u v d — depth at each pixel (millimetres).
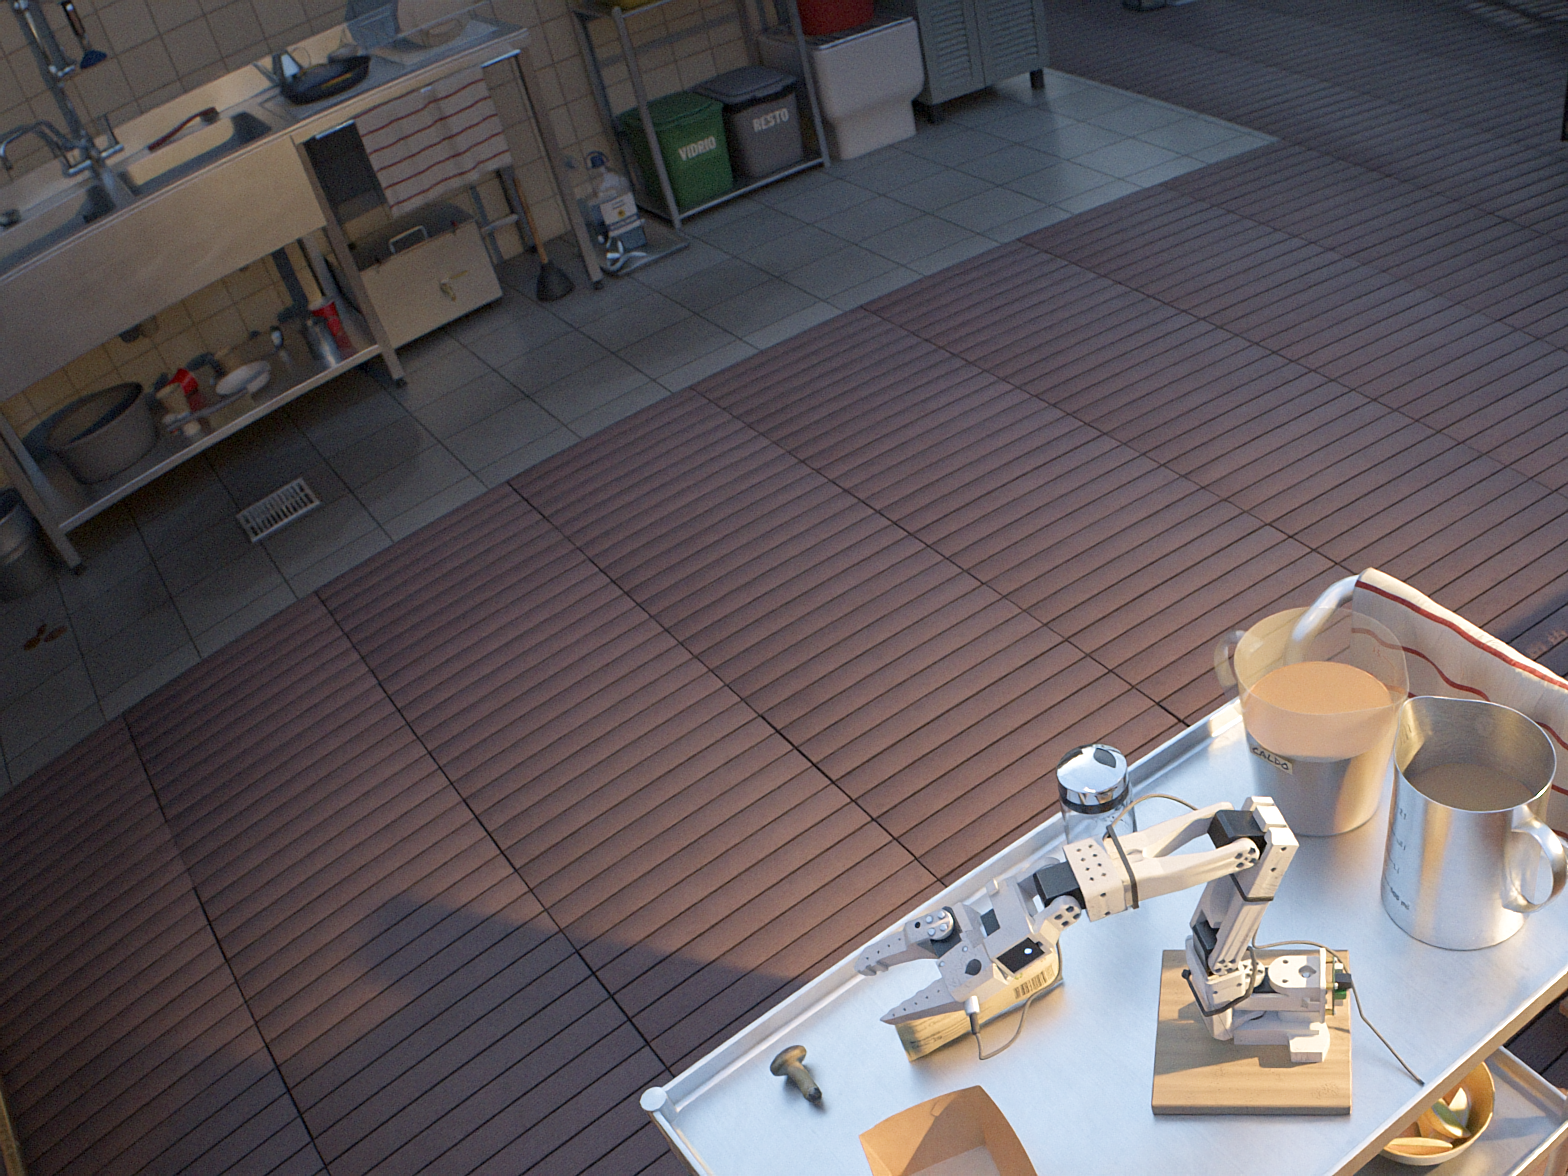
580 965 2467
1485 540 3080
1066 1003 1255
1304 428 3363
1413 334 3638
